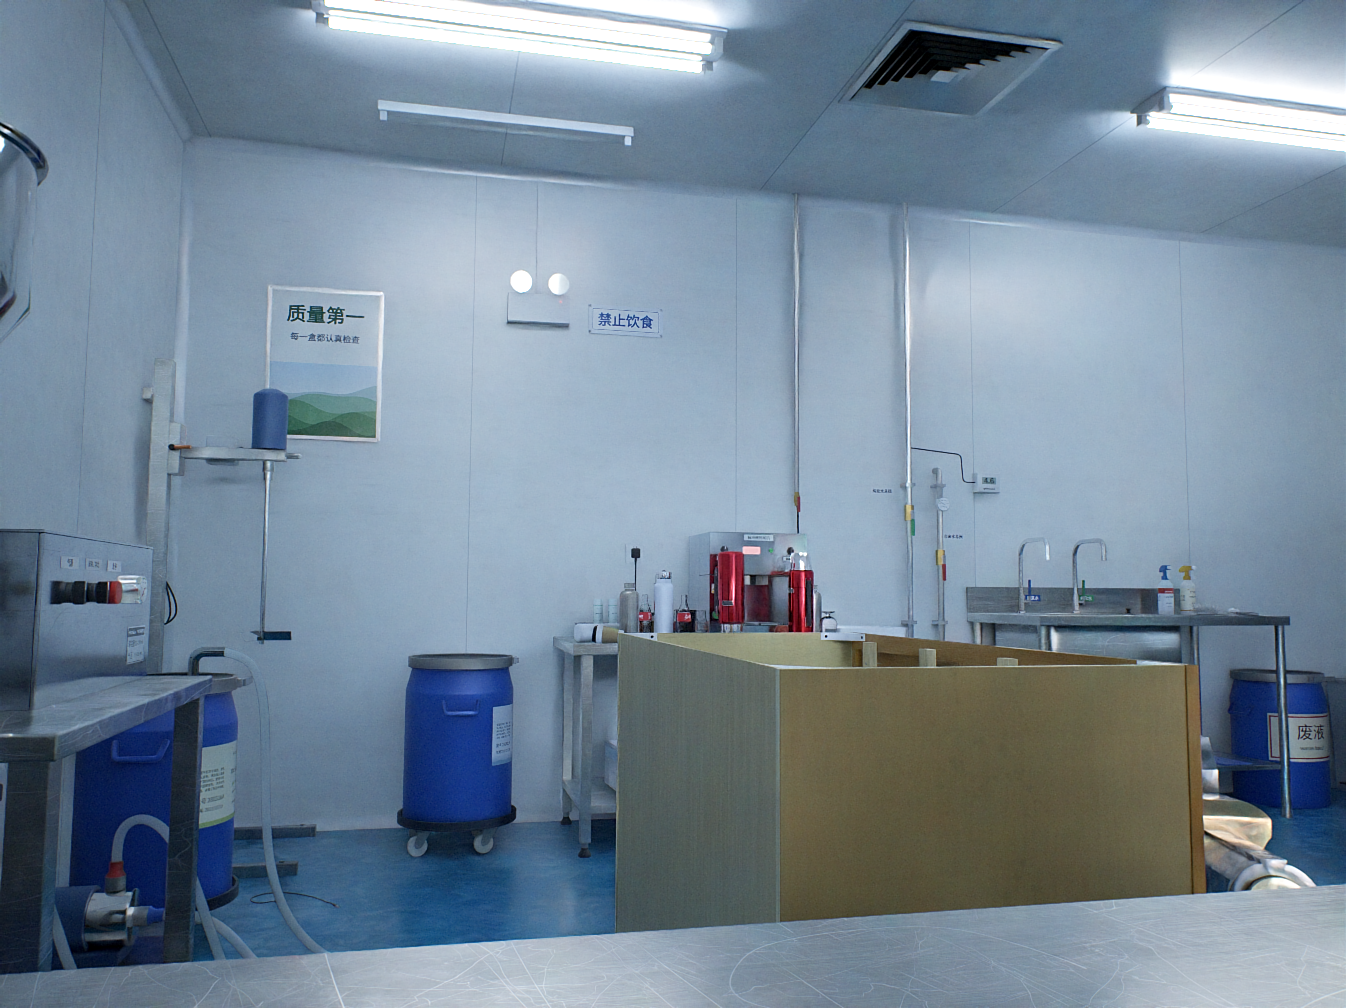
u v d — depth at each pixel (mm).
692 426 4574
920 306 4868
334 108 3928
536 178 4503
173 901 1756
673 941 538
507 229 4458
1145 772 1362
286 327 4217
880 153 4298
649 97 3825
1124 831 1349
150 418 3783
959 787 1303
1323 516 5282
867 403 4769
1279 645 4479
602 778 4237
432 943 2770
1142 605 4984
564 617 4382
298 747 4108
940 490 4747
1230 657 5094
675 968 499
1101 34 3377
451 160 4393
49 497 2815
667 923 1835
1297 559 5226
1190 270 5219
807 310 4739
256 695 4089
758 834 1338
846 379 4755
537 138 4177
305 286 4253
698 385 4595
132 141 3481
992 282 4963
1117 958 517
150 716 1440
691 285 4624
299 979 482
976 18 3288
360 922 2943
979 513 4852
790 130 4090
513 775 4285
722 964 505
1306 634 5203
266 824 4057
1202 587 5090
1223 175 4500
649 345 4559
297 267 4251
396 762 4186
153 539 3654
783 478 4649
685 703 1744
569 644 3789
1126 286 5128
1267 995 470
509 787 3822
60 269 2854
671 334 4585
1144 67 3586
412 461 4293
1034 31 3362
